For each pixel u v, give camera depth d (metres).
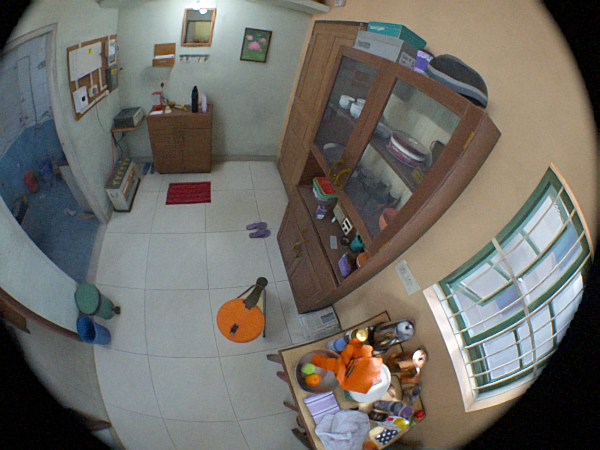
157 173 2.266
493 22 0.238
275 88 2.224
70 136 0.860
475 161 0.430
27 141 0.985
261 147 2.790
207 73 1.862
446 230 0.648
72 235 1.228
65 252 1.058
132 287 1.217
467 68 0.350
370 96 0.685
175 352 0.967
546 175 0.248
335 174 0.956
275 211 2.295
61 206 1.357
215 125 2.351
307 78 1.889
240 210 2.186
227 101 2.177
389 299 0.921
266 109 2.396
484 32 0.308
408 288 0.796
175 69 1.699
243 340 0.924
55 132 1.354
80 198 1.336
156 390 0.643
